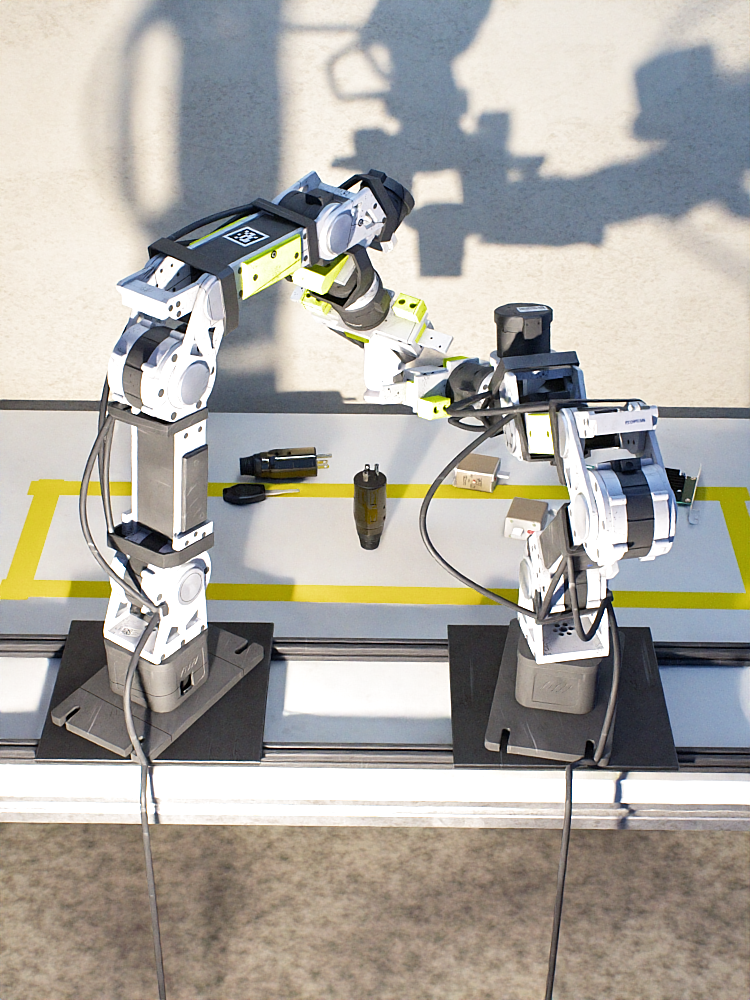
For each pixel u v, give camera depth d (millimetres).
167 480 1582
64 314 2206
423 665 1800
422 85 2020
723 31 1979
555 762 1635
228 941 2419
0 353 2241
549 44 1989
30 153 2074
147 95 2030
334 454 2161
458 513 2048
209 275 1497
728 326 2210
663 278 2170
